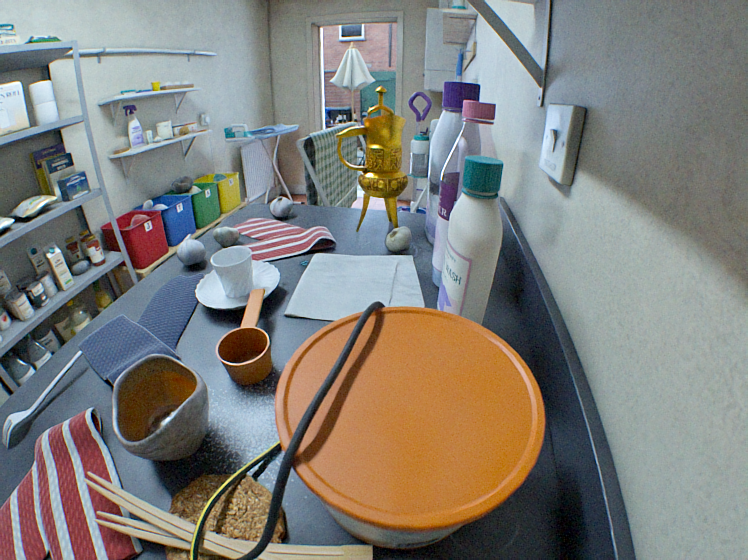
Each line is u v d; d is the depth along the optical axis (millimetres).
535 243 410
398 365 187
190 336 349
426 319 224
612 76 194
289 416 154
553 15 303
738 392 79
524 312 383
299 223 647
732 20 66
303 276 452
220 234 530
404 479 126
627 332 179
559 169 294
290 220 662
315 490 120
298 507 196
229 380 297
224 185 2230
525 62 363
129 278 1800
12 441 184
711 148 102
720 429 84
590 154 249
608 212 218
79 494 163
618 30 170
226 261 415
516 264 448
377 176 522
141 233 1521
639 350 162
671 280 138
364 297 416
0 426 192
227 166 2716
